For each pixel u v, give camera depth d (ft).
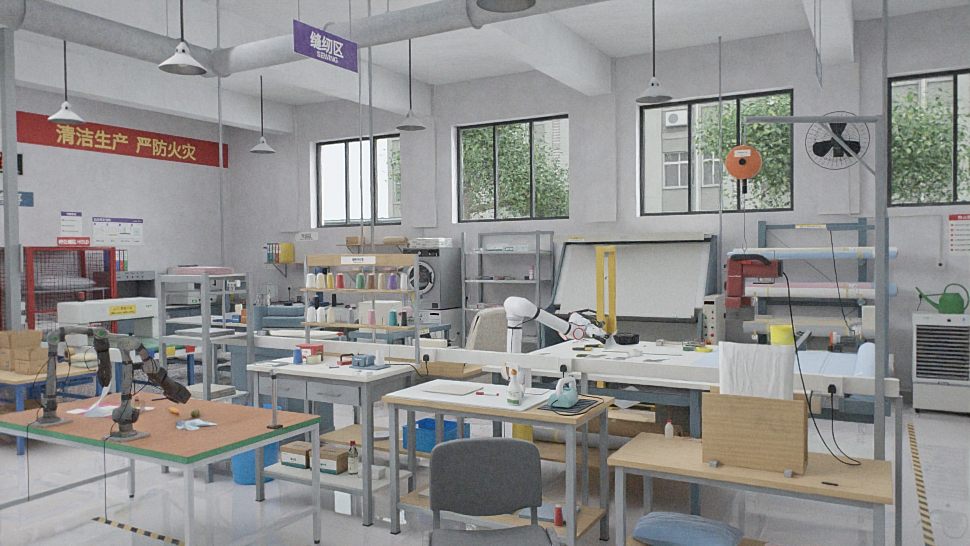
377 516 14.280
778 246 26.157
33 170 30.992
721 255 26.456
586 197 29.606
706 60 27.260
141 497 15.557
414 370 15.105
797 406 10.241
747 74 26.539
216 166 39.502
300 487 16.111
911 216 24.061
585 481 13.521
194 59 18.156
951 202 23.889
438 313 31.225
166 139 36.738
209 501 15.257
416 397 12.999
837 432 20.429
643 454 11.382
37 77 26.262
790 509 14.418
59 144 31.958
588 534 13.255
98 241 33.558
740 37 26.421
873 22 24.471
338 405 24.810
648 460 11.053
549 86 30.520
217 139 39.572
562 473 16.922
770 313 26.352
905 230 24.158
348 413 23.546
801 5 23.026
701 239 25.471
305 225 37.663
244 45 18.116
